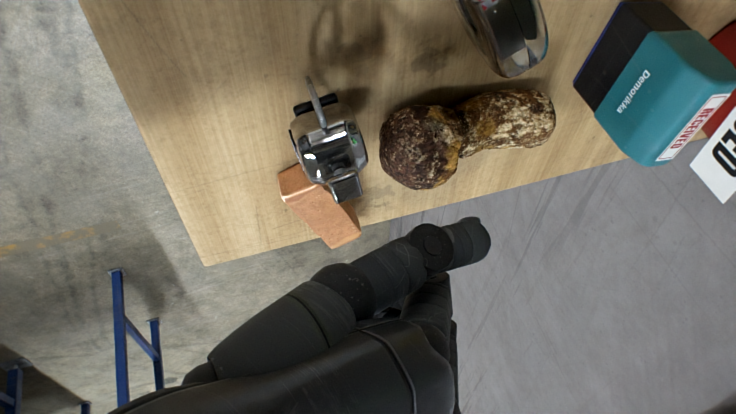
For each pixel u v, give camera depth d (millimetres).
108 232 1730
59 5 1124
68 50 1207
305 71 302
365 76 320
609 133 356
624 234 782
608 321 875
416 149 317
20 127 1323
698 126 321
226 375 127
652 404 816
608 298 860
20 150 1376
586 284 912
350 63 308
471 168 434
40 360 2218
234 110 308
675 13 364
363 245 2317
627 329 831
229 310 2394
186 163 329
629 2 336
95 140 1427
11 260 1689
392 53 312
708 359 682
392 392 134
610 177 782
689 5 362
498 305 1314
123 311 1823
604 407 952
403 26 299
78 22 1165
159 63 269
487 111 342
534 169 467
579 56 367
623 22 335
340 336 142
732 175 388
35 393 2429
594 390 971
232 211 380
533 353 1185
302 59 295
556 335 1061
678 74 303
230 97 300
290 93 311
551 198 954
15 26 1129
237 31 269
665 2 352
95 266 1846
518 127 346
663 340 756
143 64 266
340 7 277
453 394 151
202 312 2331
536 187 996
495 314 1347
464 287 1527
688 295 688
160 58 267
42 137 1367
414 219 1865
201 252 407
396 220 2126
